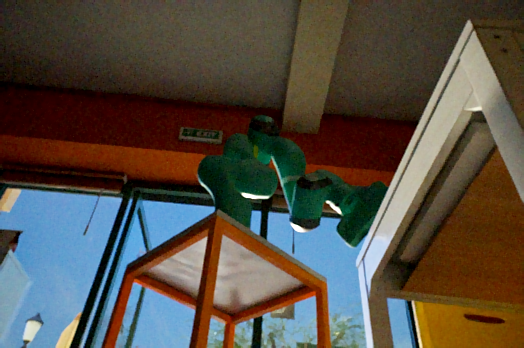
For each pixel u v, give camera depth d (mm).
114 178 3642
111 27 3336
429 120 787
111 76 3670
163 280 1199
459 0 3014
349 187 1324
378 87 3561
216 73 3568
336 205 1312
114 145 3433
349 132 3696
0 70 3719
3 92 3753
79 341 2820
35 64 3644
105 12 3251
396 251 1102
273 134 1624
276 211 3636
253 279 1161
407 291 1091
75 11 3266
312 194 1312
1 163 3640
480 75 623
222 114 3751
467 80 662
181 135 3485
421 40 3238
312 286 1118
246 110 3804
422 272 1019
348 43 3290
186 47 3411
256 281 1167
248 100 3748
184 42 3380
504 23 660
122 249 3332
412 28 3175
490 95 591
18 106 3653
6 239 3322
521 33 655
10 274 2838
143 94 3784
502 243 913
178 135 3550
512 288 1038
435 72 3428
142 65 3565
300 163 1517
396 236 921
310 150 3528
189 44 3390
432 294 1091
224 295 1240
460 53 688
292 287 1177
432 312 1325
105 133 3513
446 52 3298
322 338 1041
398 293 1100
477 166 789
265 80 3584
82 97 3780
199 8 3169
